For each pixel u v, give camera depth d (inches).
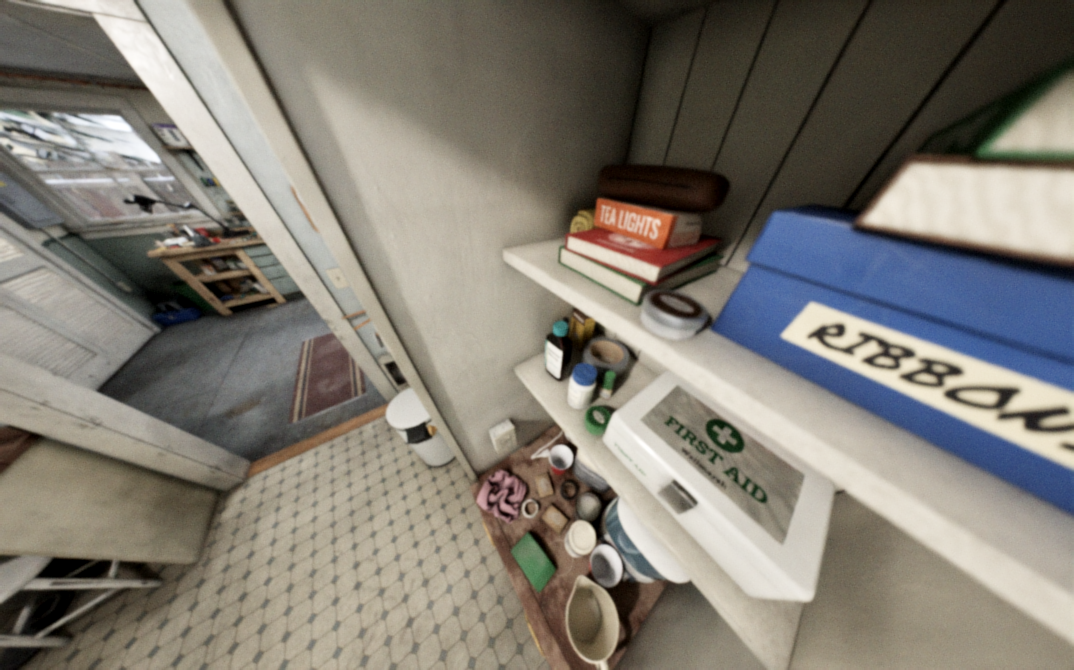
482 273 13.98
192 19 23.96
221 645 35.91
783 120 9.37
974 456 4.24
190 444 47.41
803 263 5.25
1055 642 4.47
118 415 38.37
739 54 9.58
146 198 85.32
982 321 3.64
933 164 3.41
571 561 23.30
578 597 21.05
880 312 4.63
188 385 77.87
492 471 30.18
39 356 64.72
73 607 37.54
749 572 9.20
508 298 16.36
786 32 8.37
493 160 10.84
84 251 87.50
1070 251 2.78
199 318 110.32
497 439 24.02
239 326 106.48
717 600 9.77
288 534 48.27
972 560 3.45
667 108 12.56
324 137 7.26
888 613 7.12
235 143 30.21
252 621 38.26
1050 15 5.09
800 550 8.62
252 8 5.33
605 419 15.88
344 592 42.09
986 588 5.78
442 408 18.34
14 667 31.87
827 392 5.81
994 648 5.03
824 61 7.97
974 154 3.05
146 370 82.19
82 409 34.56
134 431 39.53
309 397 76.79
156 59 23.65
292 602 40.48
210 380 80.19
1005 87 5.79
